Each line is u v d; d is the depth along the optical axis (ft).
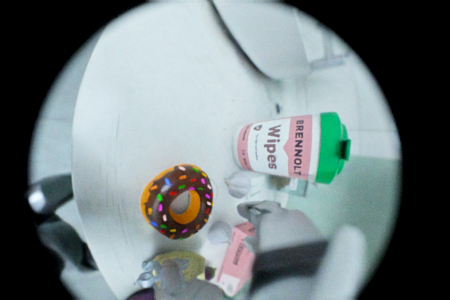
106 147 0.252
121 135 0.277
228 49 0.484
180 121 0.409
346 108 0.705
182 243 0.512
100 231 0.256
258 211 0.302
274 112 1.082
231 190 0.590
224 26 0.413
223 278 0.776
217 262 0.779
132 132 0.299
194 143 0.474
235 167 0.706
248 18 0.260
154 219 0.291
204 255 0.649
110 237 0.280
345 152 0.229
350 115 0.687
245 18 0.265
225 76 0.516
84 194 0.219
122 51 0.190
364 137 0.608
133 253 0.341
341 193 0.845
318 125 0.297
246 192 0.560
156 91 0.316
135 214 0.344
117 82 0.221
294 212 0.171
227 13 0.271
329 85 0.787
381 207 0.483
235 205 0.784
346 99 0.680
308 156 0.339
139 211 0.354
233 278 0.703
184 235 0.373
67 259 0.312
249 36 0.357
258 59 0.501
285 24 0.223
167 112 0.365
